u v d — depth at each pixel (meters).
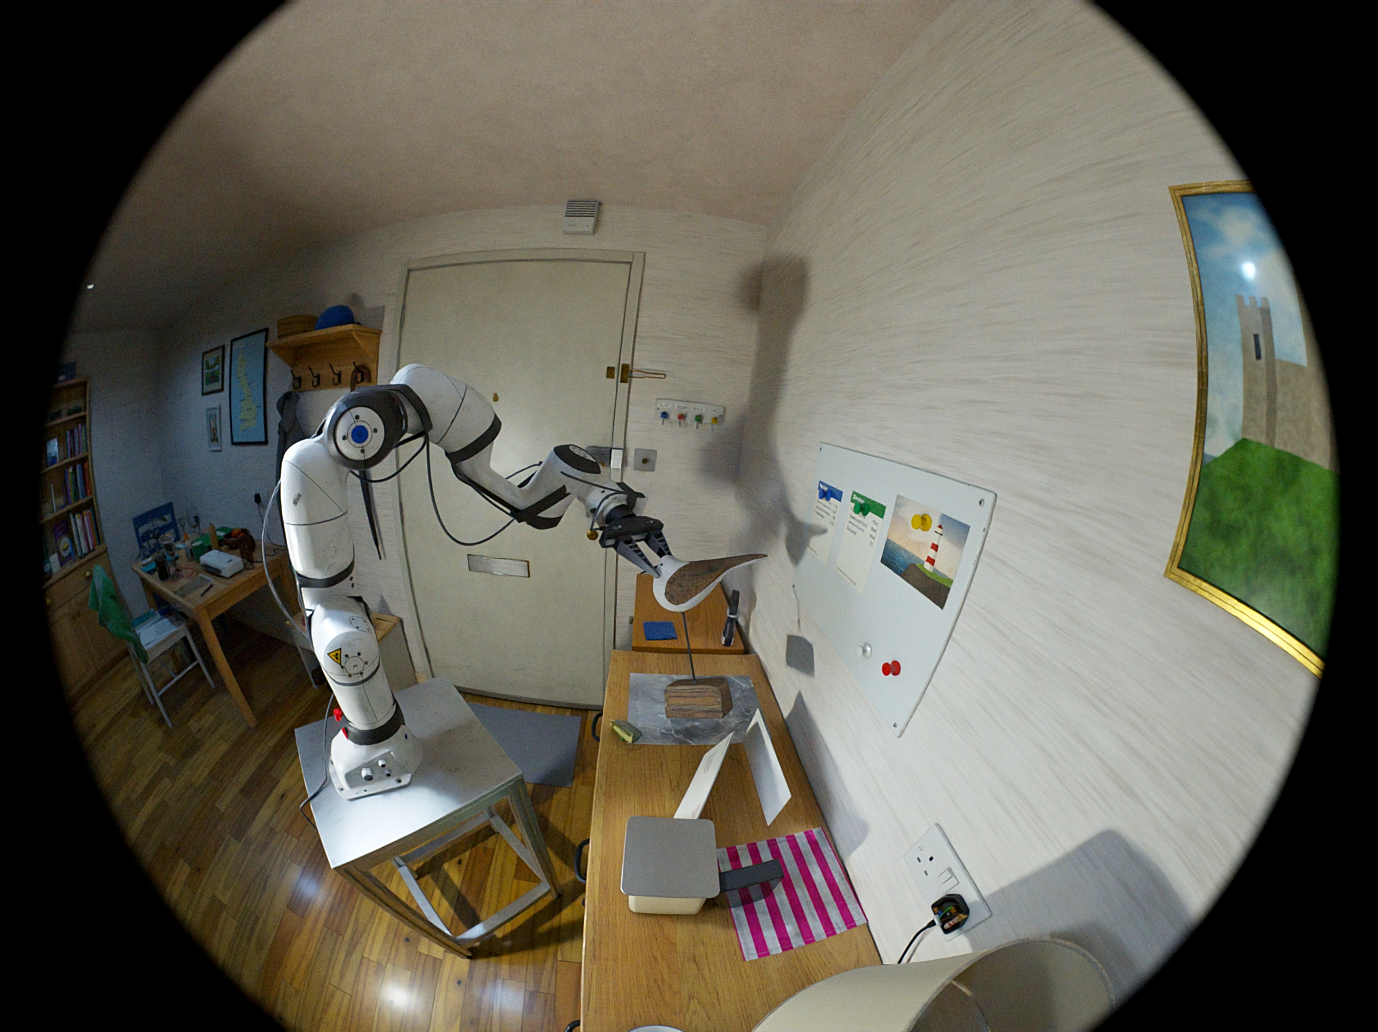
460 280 1.130
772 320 1.116
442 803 0.474
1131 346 0.142
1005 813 0.210
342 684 0.371
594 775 1.370
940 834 0.273
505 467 1.370
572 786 1.292
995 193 0.242
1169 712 0.091
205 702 0.728
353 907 0.451
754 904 0.368
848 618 0.581
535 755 1.403
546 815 1.129
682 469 1.445
